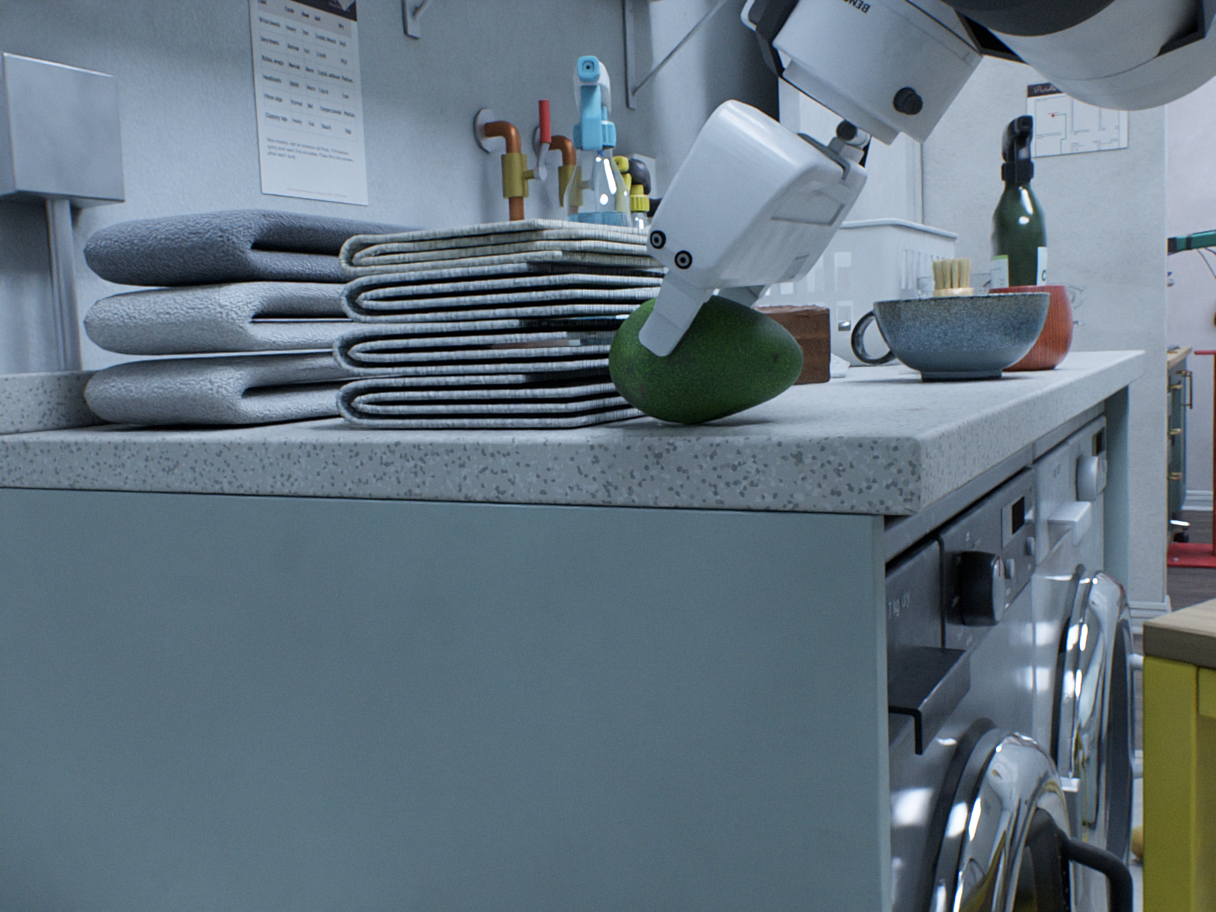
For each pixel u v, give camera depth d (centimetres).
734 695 56.1
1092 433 148.7
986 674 91.1
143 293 77.4
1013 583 99.0
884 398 79.0
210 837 73.5
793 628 54.3
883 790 53.9
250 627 70.1
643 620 57.9
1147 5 44.2
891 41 53.5
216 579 71.0
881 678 53.4
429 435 63.6
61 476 76.5
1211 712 53.0
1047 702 119.3
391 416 71.5
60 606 77.9
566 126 168.3
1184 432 573.1
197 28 109.2
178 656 73.2
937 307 94.0
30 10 94.2
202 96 109.8
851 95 54.5
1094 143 360.3
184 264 75.6
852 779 53.8
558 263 66.4
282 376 79.4
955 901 71.5
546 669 60.8
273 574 68.8
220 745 72.3
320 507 66.7
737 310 61.9
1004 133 130.3
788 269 64.4
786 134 52.8
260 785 71.1
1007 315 93.5
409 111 136.8
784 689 54.8
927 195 385.0
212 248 74.0
